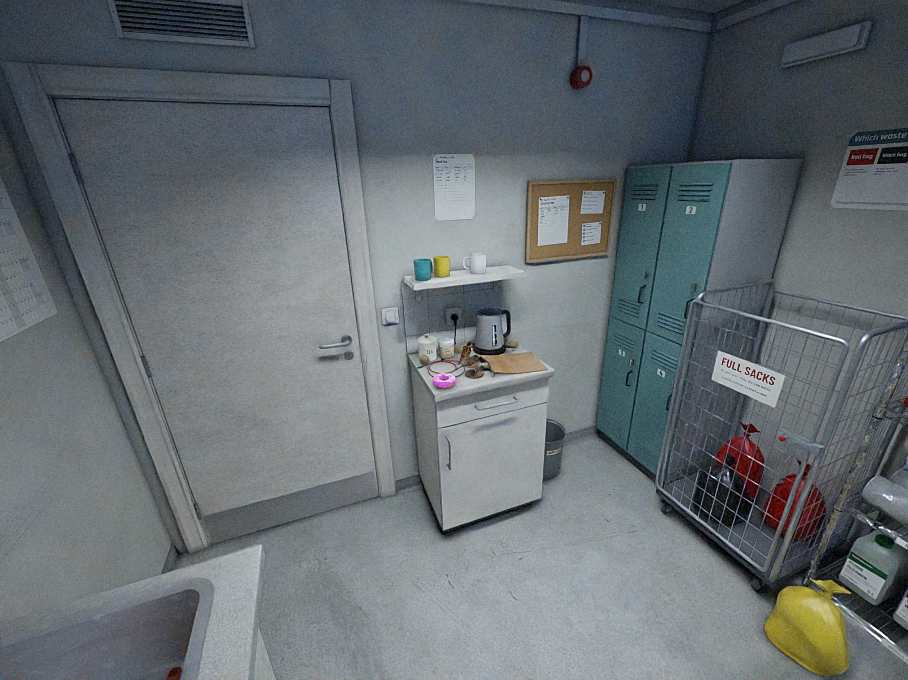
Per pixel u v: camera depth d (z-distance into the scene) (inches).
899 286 61.91
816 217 70.54
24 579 42.57
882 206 62.29
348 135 64.56
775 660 59.04
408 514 87.15
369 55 62.48
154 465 71.76
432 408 70.27
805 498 58.34
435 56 65.85
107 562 57.03
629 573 72.67
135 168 56.80
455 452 72.49
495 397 71.52
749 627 63.43
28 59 49.69
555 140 78.39
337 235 69.62
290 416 77.75
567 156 80.47
